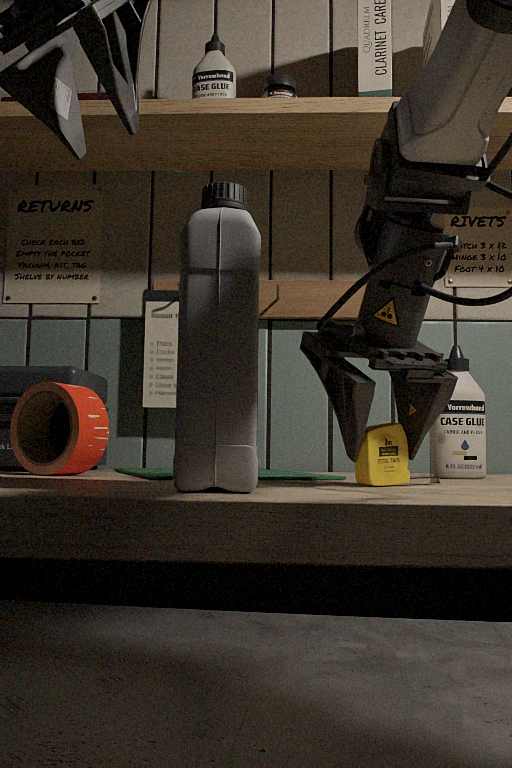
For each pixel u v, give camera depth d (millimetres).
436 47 486
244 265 502
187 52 1167
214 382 493
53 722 225
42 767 193
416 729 224
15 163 1096
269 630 349
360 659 301
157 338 1078
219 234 504
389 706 245
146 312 1083
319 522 428
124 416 1107
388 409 1089
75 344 1124
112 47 481
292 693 257
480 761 201
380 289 598
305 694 256
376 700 251
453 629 355
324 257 1119
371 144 1012
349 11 1161
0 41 483
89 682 266
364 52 948
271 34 1165
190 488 486
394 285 590
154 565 1057
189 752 205
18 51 1182
